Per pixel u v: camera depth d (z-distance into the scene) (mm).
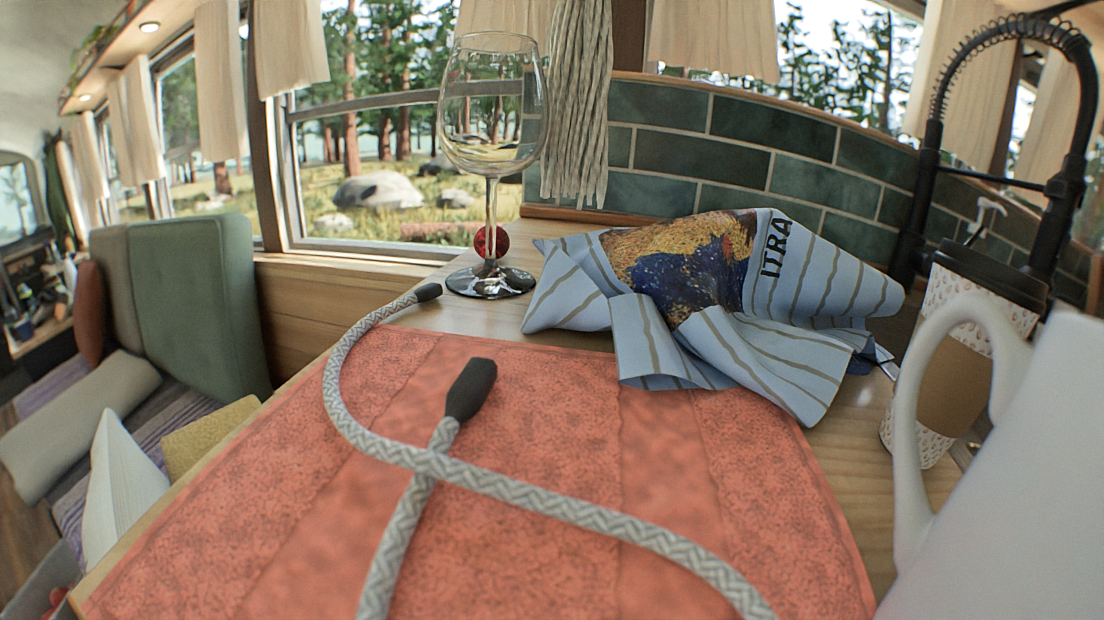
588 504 104
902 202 393
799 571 82
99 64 442
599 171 290
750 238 216
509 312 250
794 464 124
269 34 468
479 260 353
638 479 122
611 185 528
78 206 1033
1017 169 248
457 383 146
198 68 521
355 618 67
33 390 552
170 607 54
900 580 53
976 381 80
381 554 84
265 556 81
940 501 91
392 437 135
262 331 777
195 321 628
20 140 850
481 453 131
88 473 430
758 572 85
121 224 696
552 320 211
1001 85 195
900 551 59
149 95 596
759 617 66
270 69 522
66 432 436
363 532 96
